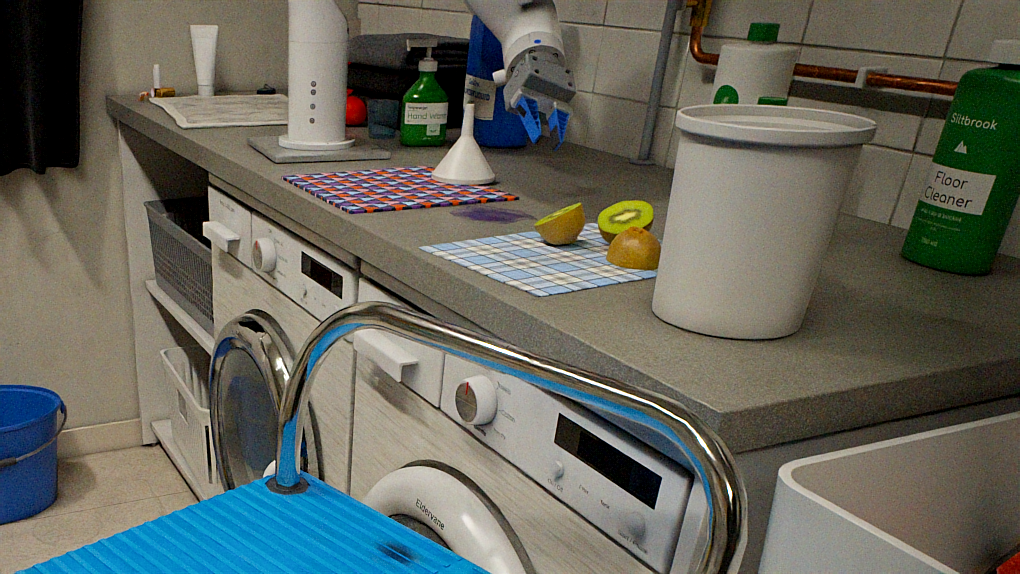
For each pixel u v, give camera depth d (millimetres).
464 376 1036
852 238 1121
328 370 1381
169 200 2301
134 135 2228
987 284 965
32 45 1986
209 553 856
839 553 648
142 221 2332
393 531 892
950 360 778
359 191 1300
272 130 1774
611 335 821
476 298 946
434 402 1107
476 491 1083
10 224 2249
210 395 1795
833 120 808
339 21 1455
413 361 1120
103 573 828
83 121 2201
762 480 754
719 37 1373
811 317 869
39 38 1978
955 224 980
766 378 740
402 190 1306
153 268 2400
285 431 928
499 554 999
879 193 1197
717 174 762
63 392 2502
